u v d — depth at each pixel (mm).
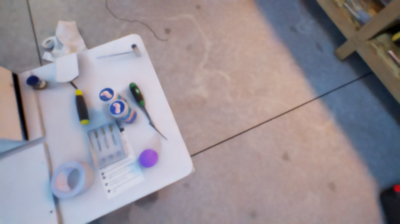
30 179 654
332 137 1334
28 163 670
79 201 647
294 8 1686
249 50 1551
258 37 1590
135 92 741
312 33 1605
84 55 824
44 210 624
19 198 635
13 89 724
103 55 824
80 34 1597
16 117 685
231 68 1500
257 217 1180
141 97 742
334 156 1294
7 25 1622
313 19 1650
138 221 1171
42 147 687
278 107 1402
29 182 651
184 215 1183
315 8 1687
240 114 1385
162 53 1540
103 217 1177
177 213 1186
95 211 638
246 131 1348
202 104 1408
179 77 1475
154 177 672
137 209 1192
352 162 1282
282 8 1686
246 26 1624
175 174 675
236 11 1674
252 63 1514
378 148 1311
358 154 1299
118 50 832
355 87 1453
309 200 1210
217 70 1494
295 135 1338
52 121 733
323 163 1280
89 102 758
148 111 747
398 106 1406
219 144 1319
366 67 1506
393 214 1130
